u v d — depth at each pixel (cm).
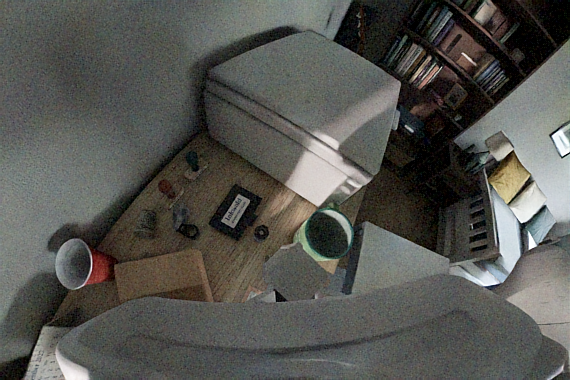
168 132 36.3
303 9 49.9
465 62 77.6
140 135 29.2
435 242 151.1
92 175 22.6
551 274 11.2
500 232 96.2
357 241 48.8
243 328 6.8
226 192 40.4
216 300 30.7
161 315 7.2
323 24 73.5
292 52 37.3
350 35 97.9
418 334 5.1
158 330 6.0
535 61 45.8
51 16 6.3
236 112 32.7
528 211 108.2
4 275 9.1
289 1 40.8
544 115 69.4
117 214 32.4
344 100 32.8
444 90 112.2
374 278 42.3
